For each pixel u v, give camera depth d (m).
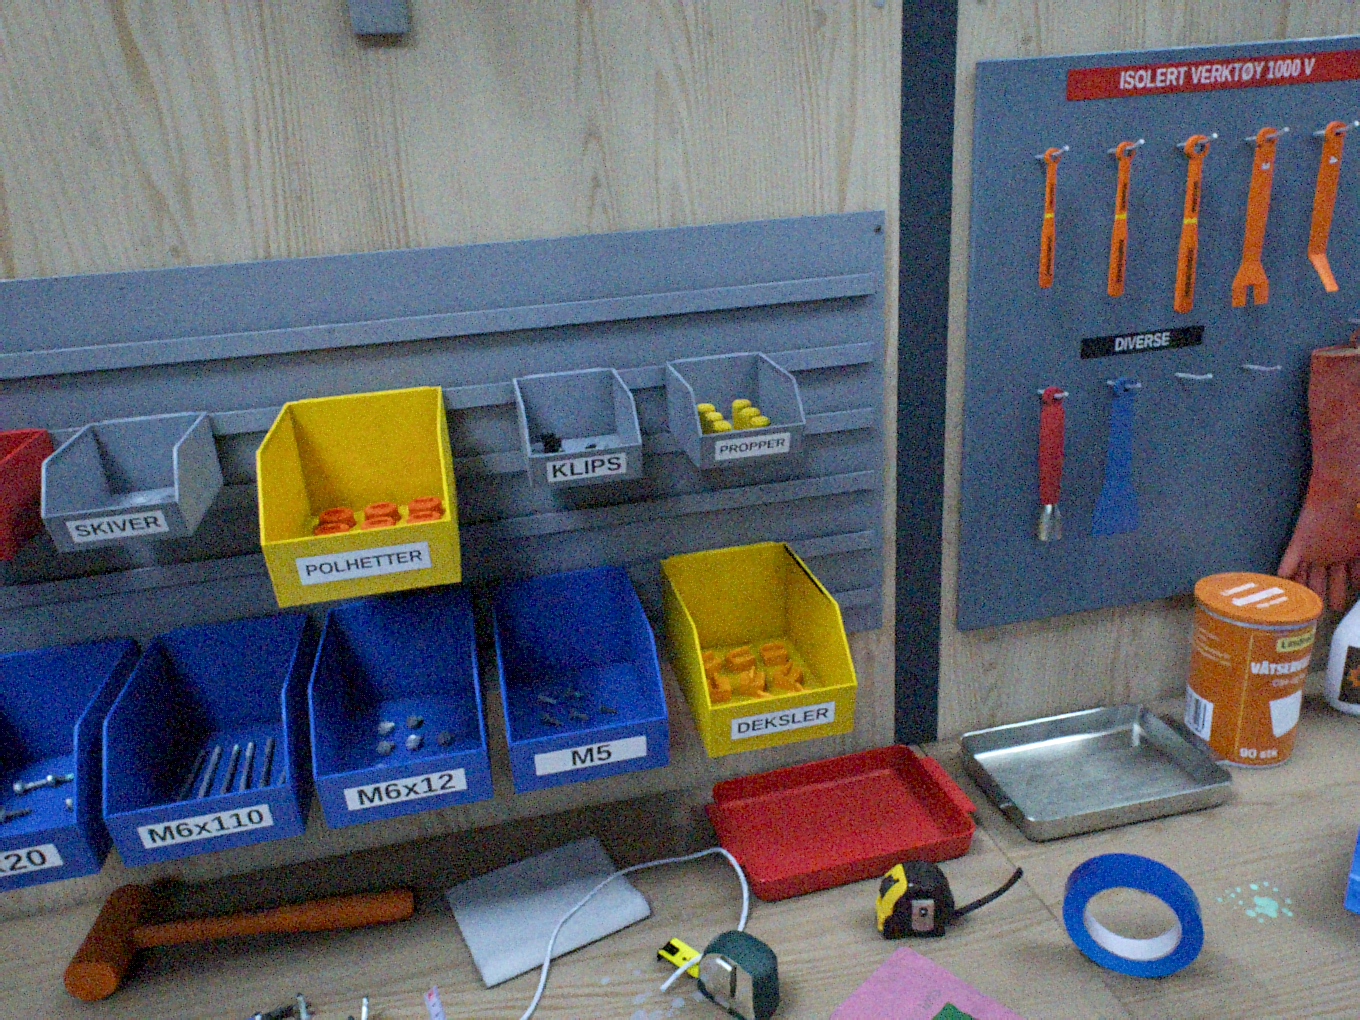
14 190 0.906
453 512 0.911
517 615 1.122
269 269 0.965
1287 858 1.087
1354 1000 0.916
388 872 1.153
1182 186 1.137
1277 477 1.297
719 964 0.914
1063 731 1.306
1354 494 1.279
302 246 0.971
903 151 1.068
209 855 1.156
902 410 1.165
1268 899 1.034
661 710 0.967
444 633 1.110
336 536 0.827
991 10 1.042
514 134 0.980
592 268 1.031
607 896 1.082
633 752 0.964
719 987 0.925
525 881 1.114
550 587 1.119
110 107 0.901
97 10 0.877
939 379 1.162
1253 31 1.112
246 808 0.891
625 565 1.146
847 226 1.075
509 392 1.045
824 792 1.232
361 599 1.091
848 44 1.022
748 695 1.088
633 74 0.986
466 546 1.097
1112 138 1.100
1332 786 1.195
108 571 1.023
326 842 1.183
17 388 0.952
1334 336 1.246
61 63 0.883
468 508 1.084
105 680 0.957
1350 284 1.227
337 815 0.920
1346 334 1.249
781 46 1.008
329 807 0.913
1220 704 1.225
